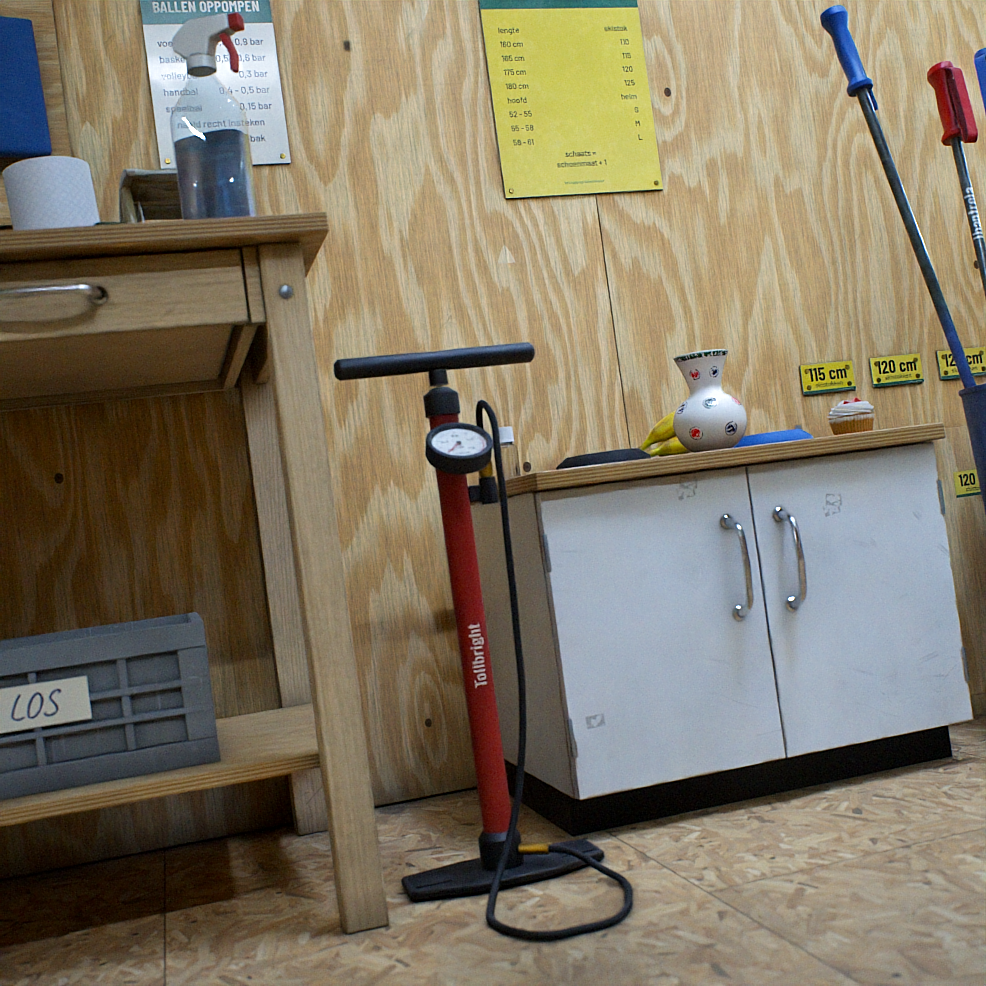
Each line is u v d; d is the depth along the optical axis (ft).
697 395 5.759
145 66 6.338
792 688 5.464
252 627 6.305
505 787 4.883
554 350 6.847
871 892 4.134
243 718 5.849
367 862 4.453
